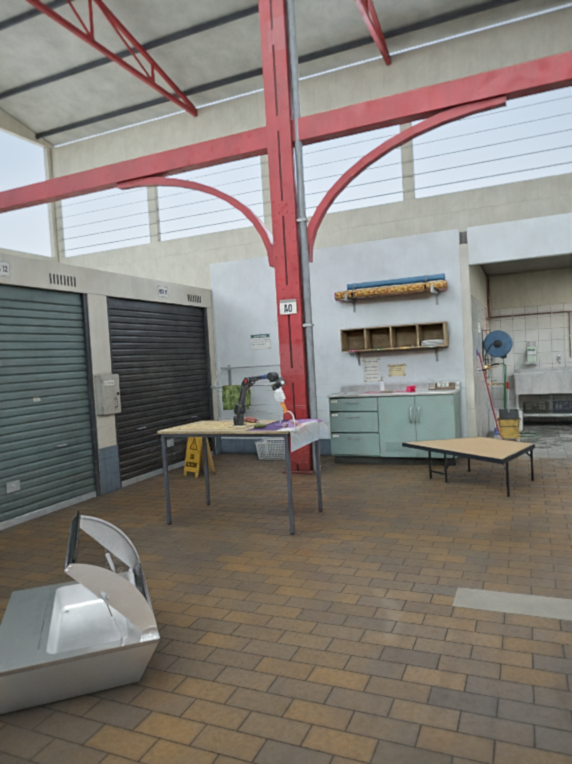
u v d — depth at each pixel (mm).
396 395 6509
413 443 5877
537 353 9534
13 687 2149
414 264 6940
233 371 8059
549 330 9438
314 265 7464
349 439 6783
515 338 9658
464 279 6715
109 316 6130
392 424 6559
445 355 6859
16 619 2546
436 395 6336
